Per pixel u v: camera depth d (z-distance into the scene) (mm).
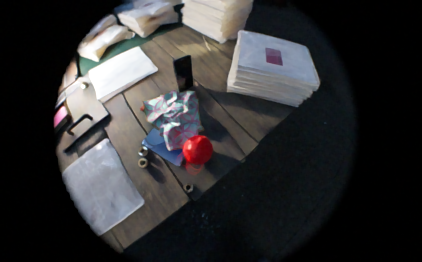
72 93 563
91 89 573
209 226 1041
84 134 473
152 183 420
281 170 1252
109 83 572
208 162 456
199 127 502
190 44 721
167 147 453
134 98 556
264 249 966
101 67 618
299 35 2338
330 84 1794
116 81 577
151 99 554
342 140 1408
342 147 1370
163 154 454
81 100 546
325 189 1175
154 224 371
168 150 453
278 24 2458
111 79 583
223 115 536
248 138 498
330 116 1544
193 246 972
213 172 443
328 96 1686
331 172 1247
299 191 1170
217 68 646
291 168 1262
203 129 503
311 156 1318
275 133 1415
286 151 1334
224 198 1138
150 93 569
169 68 635
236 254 952
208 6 624
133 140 478
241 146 484
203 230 1027
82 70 725
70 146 447
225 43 737
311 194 1157
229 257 942
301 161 1293
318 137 1413
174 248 958
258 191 1168
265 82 495
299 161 1293
